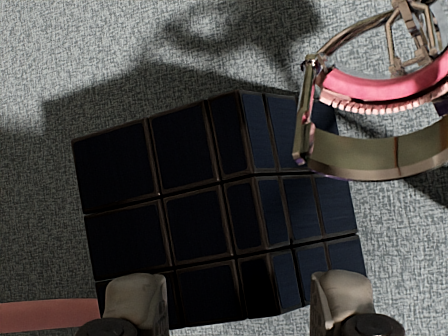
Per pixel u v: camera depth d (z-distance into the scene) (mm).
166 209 224
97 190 236
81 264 315
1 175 336
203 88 285
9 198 334
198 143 218
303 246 224
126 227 231
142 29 298
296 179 228
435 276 244
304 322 266
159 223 225
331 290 184
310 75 165
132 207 230
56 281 322
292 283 214
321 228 235
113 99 305
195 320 219
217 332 284
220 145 214
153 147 226
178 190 222
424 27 186
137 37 299
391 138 155
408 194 248
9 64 333
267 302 208
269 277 208
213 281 216
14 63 332
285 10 268
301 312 267
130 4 301
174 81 291
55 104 320
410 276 248
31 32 327
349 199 254
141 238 228
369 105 163
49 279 324
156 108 295
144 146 227
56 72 320
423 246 245
